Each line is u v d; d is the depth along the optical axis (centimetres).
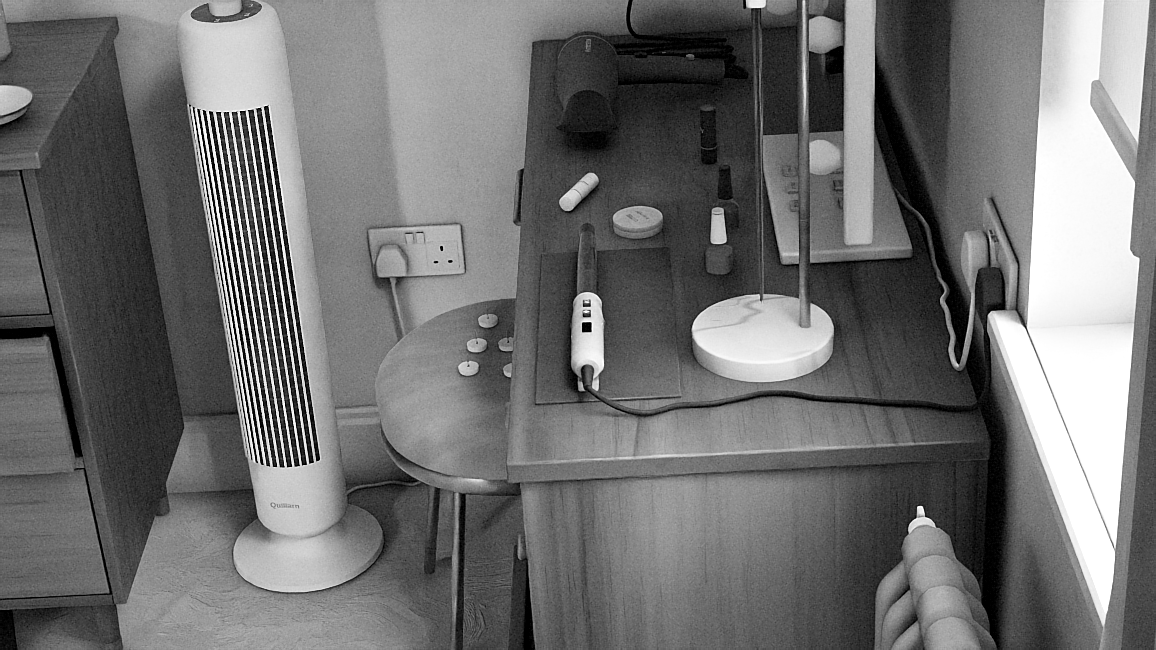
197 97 275.7
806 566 202.4
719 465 195.7
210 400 328.7
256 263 286.1
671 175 252.2
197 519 328.2
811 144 213.0
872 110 207.6
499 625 298.1
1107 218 179.0
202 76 273.3
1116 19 162.9
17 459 270.0
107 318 284.6
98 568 283.6
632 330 217.0
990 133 198.1
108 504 280.0
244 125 275.9
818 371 207.5
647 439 198.1
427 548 306.3
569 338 216.4
